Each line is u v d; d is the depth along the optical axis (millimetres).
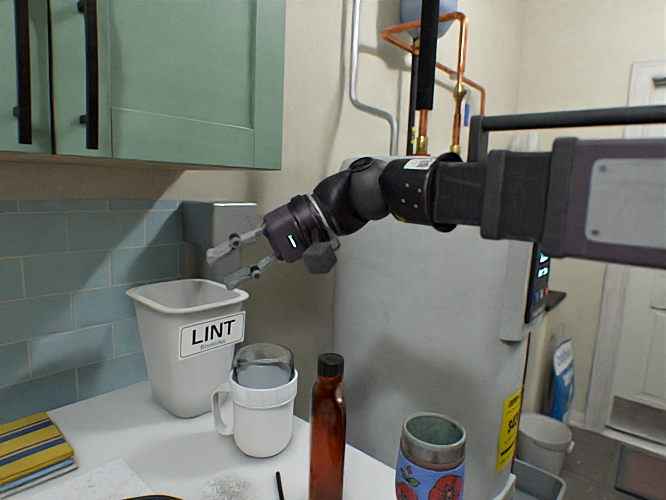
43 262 749
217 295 810
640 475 2030
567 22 2360
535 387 2167
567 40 2370
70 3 455
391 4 1459
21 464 540
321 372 477
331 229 473
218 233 883
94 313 830
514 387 1020
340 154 1352
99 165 790
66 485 536
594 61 2292
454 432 511
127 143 525
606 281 2333
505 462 1051
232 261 933
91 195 799
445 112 1870
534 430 2143
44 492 521
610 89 2256
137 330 904
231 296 781
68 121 470
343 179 466
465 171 385
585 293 2429
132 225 867
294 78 1159
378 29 1421
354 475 591
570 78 2379
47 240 750
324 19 1218
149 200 888
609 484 1981
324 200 462
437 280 910
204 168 754
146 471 577
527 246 911
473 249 896
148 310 700
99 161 594
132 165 726
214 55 610
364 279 996
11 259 711
